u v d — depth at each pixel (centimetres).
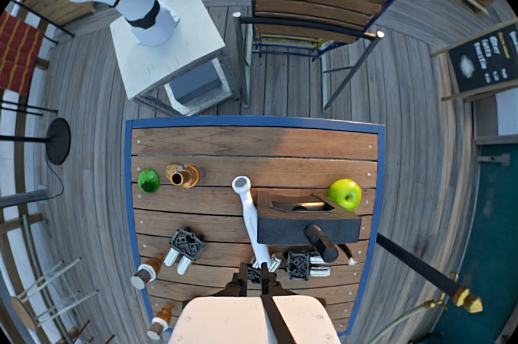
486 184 108.1
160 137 43.8
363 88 114.7
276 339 7.2
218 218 45.2
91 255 123.5
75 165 118.0
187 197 44.8
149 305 47.2
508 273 67.7
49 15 83.3
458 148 117.3
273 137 43.9
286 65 113.9
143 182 41.6
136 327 128.7
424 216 121.2
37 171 118.3
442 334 113.8
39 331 81.4
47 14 80.8
